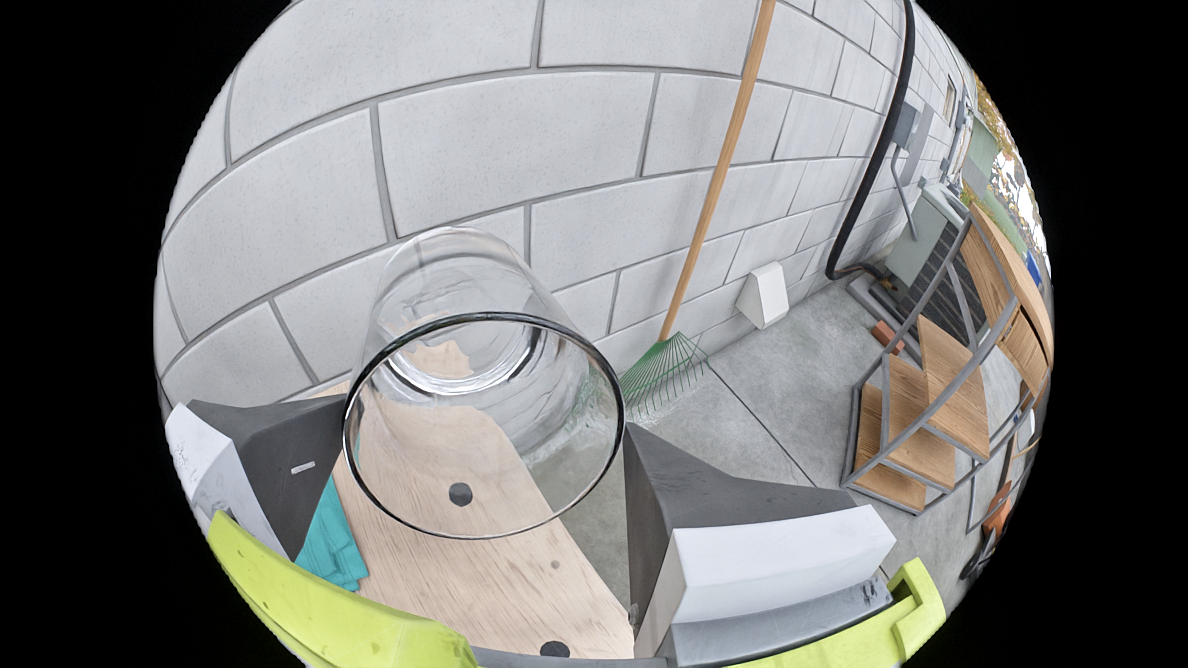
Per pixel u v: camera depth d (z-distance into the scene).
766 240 1.117
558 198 0.602
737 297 1.273
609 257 0.768
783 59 0.619
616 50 0.456
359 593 0.180
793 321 1.706
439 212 0.494
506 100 0.435
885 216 1.888
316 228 0.390
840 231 1.417
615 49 0.454
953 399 0.871
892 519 1.070
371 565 0.198
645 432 0.104
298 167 0.322
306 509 0.072
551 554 0.230
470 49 0.357
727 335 1.460
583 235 0.687
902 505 1.064
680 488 0.067
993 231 0.629
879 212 1.743
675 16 0.450
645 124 0.590
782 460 1.234
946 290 1.441
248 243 0.325
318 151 0.328
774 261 1.252
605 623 0.201
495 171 0.502
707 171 0.752
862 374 1.544
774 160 0.862
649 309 0.991
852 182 1.236
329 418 0.090
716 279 1.094
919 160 1.725
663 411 1.322
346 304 0.490
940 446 1.004
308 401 0.088
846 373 1.536
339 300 0.478
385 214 0.449
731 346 1.555
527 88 0.438
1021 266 0.596
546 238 0.643
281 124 0.268
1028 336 0.465
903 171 1.603
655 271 0.892
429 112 0.388
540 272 0.689
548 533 0.240
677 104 0.586
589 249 0.720
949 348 1.033
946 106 1.846
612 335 0.979
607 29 0.424
